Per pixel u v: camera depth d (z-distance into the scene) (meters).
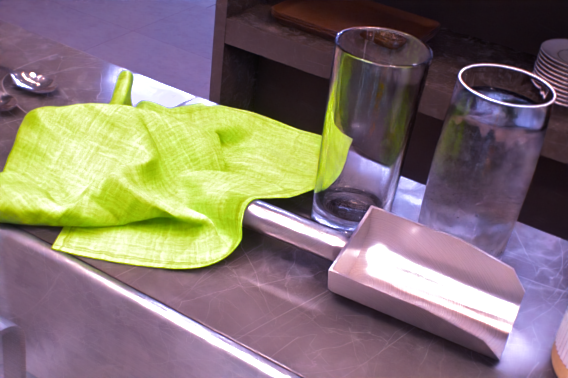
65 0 3.379
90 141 0.578
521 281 0.547
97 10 3.324
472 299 0.510
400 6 2.350
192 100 0.723
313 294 0.509
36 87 0.705
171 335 0.476
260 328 0.477
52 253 0.511
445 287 0.516
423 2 2.306
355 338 0.479
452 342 0.486
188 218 0.531
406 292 0.517
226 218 0.541
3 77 0.718
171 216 0.533
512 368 0.473
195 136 0.602
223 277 0.513
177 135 0.600
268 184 0.570
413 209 0.609
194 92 2.775
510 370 0.471
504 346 0.486
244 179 0.572
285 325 0.481
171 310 0.478
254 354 0.455
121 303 0.489
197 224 0.536
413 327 0.494
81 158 0.573
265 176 0.619
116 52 2.985
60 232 0.534
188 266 0.513
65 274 0.508
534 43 2.187
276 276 0.521
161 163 0.591
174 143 0.602
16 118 0.657
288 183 0.608
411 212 0.605
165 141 0.601
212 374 0.471
